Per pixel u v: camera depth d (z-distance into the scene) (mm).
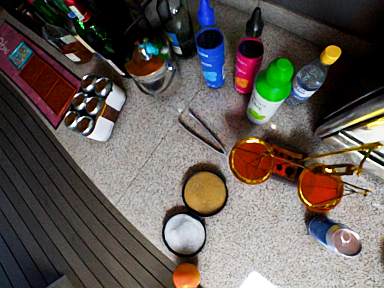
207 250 462
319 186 367
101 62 673
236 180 485
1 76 2289
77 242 1534
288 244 422
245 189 475
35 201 1731
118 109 580
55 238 1591
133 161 557
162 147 546
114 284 1384
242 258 439
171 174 525
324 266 394
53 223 1628
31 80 742
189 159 523
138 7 497
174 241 474
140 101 594
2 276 1629
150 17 669
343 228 312
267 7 509
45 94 700
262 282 416
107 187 559
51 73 718
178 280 394
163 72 448
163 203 513
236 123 515
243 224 458
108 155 580
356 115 281
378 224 389
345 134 349
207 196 481
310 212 427
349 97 346
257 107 394
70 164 1716
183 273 401
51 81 713
